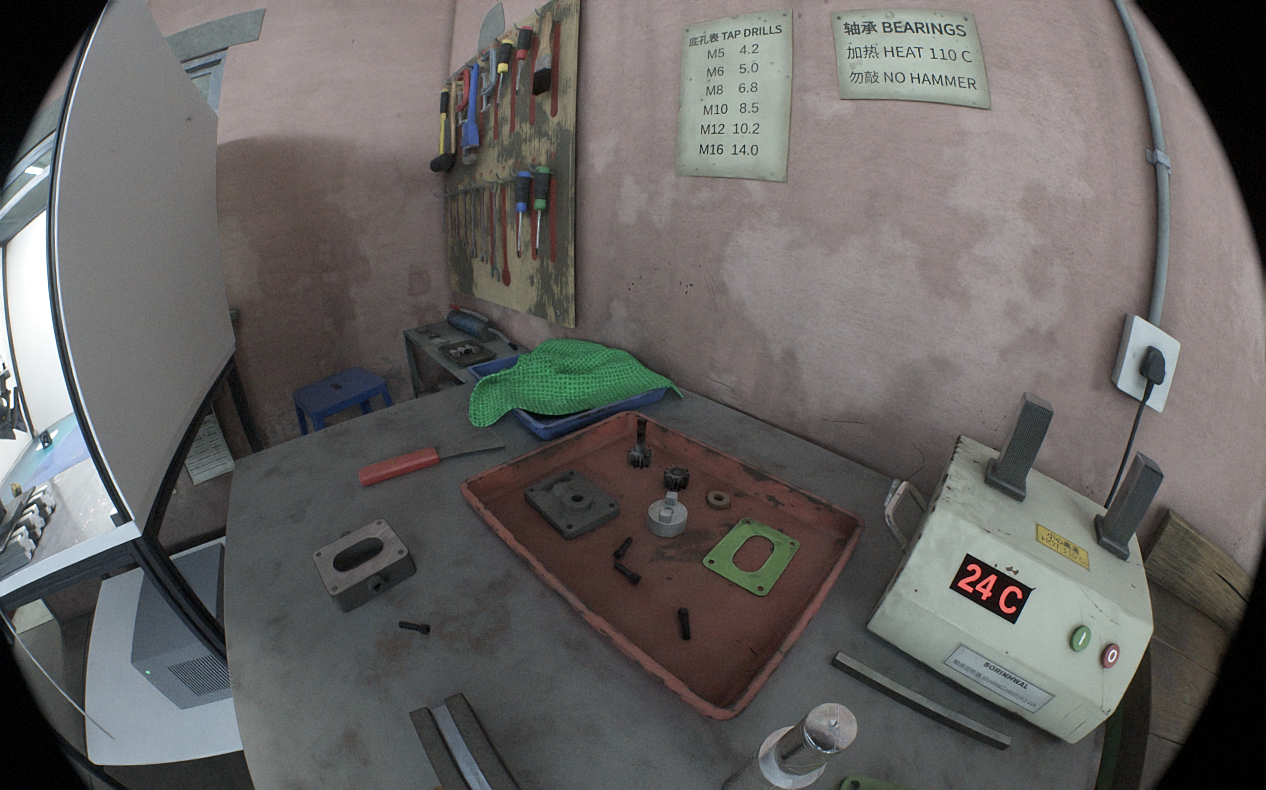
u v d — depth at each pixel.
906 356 0.448
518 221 0.961
